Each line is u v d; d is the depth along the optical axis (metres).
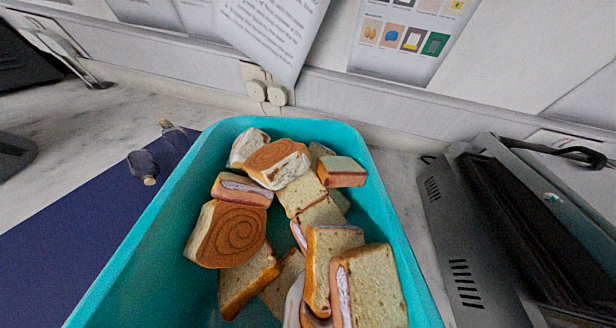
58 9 0.387
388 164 0.447
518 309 0.157
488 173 0.276
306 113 0.468
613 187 0.189
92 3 0.362
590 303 0.157
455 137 0.384
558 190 0.181
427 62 0.312
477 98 0.346
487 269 0.192
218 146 0.252
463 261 0.236
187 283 0.172
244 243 0.197
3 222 0.234
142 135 0.391
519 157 0.231
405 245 0.162
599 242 0.146
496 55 0.285
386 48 0.308
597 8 0.224
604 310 0.152
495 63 0.294
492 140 0.270
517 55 0.279
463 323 0.204
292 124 0.300
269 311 0.205
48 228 0.236
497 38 0.268
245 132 0.246
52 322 0.178
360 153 0.261
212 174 0.231
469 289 0.218
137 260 0.129
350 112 0.392
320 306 0.131
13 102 0.406
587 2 0.222
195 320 0.176
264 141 0.251
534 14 0.240
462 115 0.339
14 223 0.235
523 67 0.290
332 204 0.228
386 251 0.156
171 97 0.523
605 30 0.238
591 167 0.215
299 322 0.143
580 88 0.292
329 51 0.336
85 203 0.266
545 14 0.238
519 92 0.321
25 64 0.431
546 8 0.233
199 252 0.157
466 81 0.326
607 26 0.234
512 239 0.196
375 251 0.150
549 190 0.187
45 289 0.194
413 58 0.312
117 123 0.407
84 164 0.316
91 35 0.378
